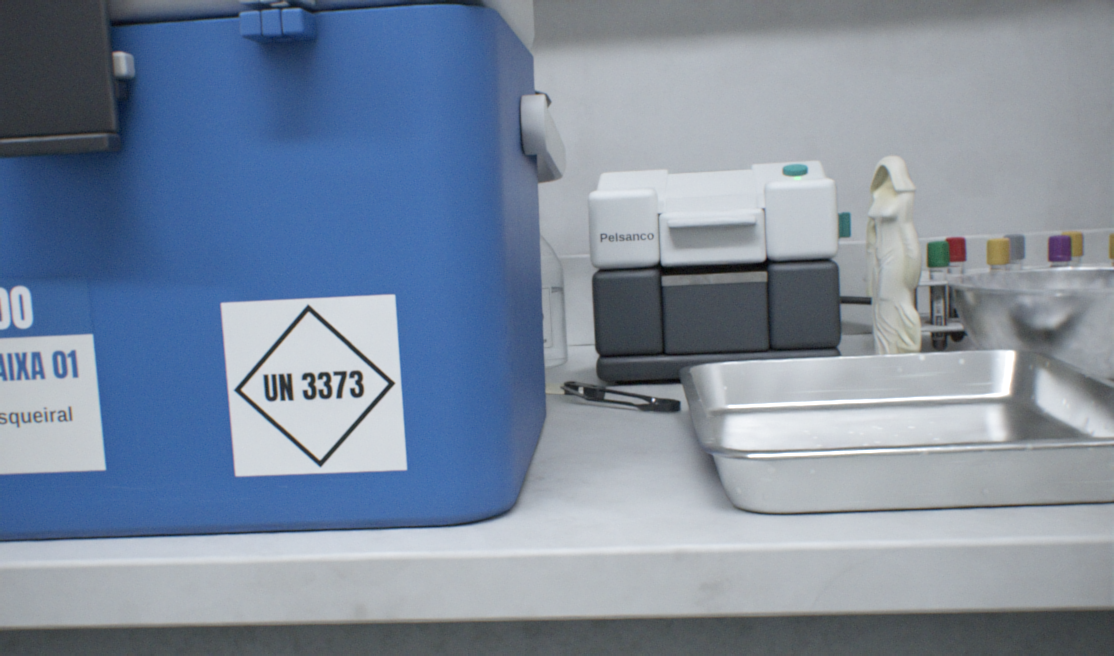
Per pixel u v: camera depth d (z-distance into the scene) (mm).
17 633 570
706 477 604
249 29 493
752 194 853
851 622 529
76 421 542
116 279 534
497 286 538
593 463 647
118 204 529
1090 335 744
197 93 520
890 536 492
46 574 524
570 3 1094
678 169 1102
